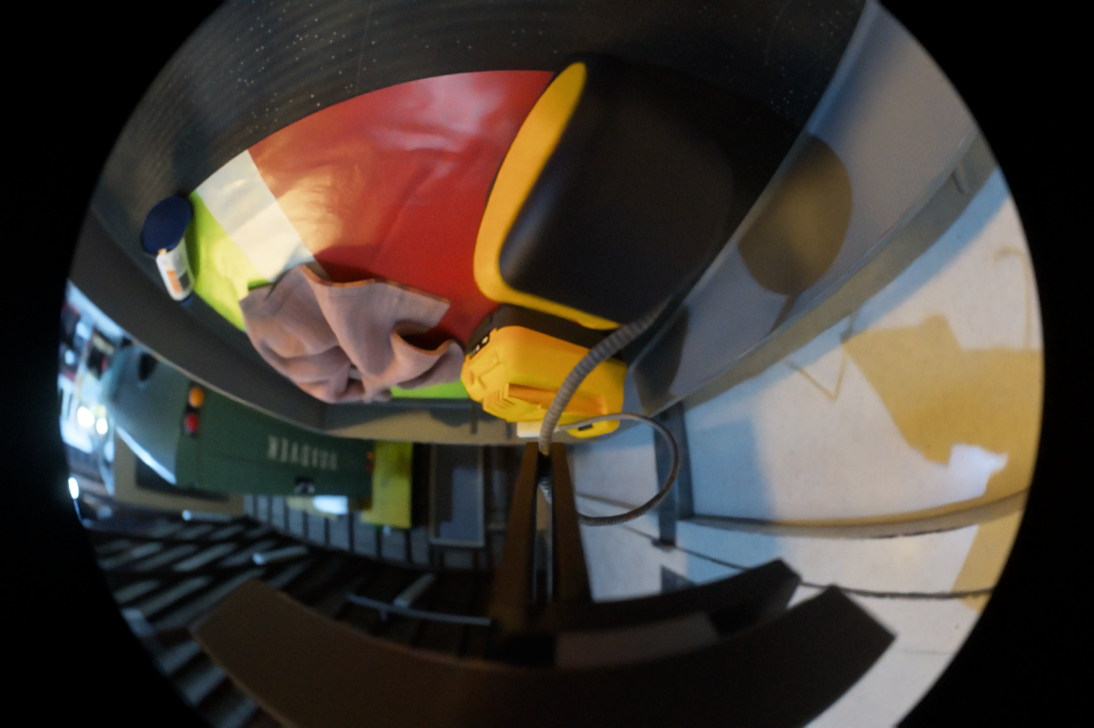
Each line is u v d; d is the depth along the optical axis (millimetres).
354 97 51
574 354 186
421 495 4324
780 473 218
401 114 63
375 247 123
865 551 82
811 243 76
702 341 169
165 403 386
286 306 126
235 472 668
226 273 101
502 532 4055
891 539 64
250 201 68
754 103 54
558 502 60
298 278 124
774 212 93
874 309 115
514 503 59
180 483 336
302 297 136
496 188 76
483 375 188
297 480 1113
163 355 83
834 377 161
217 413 609
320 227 101
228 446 653
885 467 99
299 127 51
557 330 187
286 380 292
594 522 114
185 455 395
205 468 493
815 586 116
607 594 751
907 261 75
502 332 166
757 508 243
